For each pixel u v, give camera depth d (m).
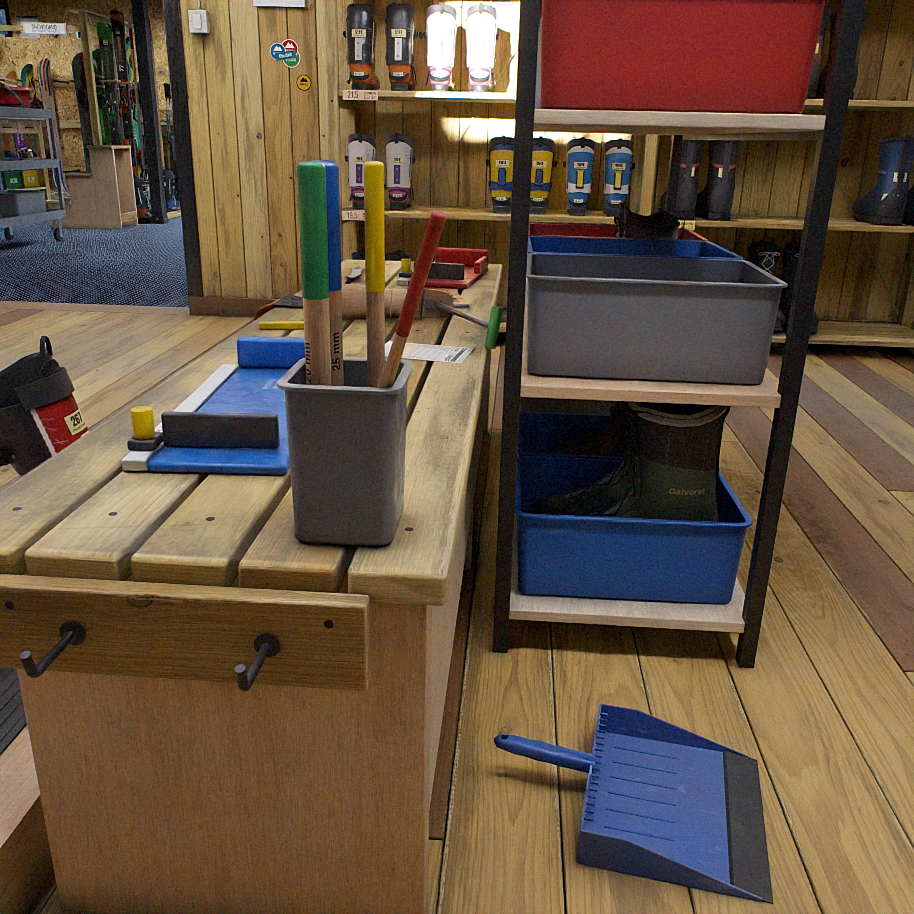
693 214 3.265
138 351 3.244
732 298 1.214
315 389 0.661
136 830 0.869
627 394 1.231
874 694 1.311
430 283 1.963
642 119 1.104
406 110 3.548
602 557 1.372
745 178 3.542
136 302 4.169
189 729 0.820
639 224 1.758
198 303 3.889
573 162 3.270
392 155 3.331
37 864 0.932
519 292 1.190
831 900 0.950
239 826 0.857
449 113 3.540
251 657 0.691
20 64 10.227
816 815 1.071
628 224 1.780
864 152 3.475
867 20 3.313
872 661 1.395
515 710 1.255
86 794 0.858
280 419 0.995
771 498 1.267
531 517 1.346
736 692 1.310
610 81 1.139
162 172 7.647
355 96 3.160
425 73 3.494
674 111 1.147
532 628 1.467
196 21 3.451
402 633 0.766
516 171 1.135
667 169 3.553
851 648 1.430
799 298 1.165
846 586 1.631
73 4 11.667
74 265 5.258
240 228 3.767
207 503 0.795
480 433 1.860
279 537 0.731
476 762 1.148
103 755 0.839
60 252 5.800
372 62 3.207
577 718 1.241
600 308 1.237
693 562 1.365
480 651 1.397
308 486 0.697
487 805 1.075
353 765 0.821
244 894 0.889
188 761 0.834
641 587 1.389
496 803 1.078
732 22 1.099
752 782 1.121
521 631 1.457
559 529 1.357
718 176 3.199
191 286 3.865
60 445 1.381
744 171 3.538
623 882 0.968
